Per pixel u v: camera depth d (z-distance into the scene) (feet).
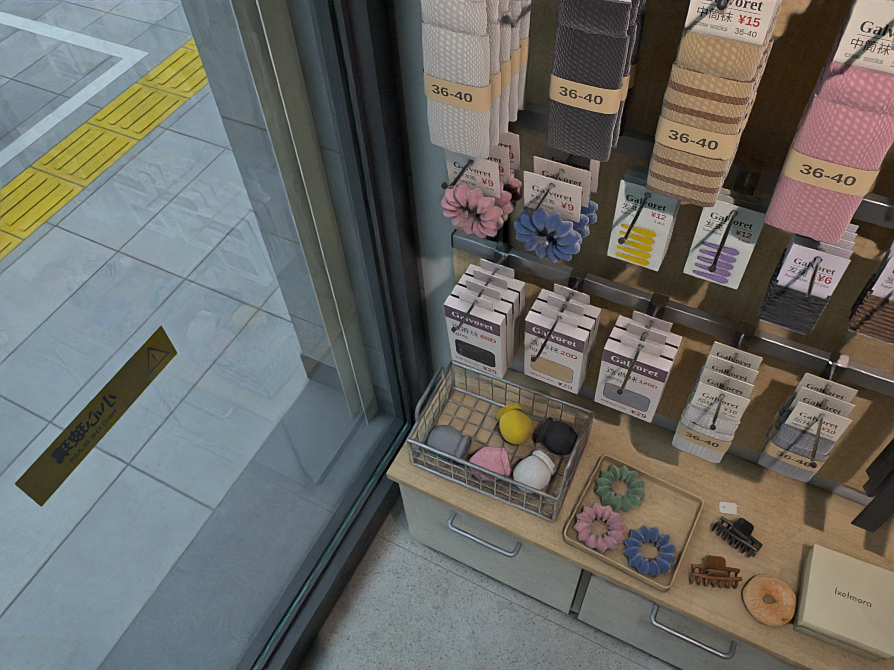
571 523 4.323
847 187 2.246
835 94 2.064
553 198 2.950
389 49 3.443
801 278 2.681
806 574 3.954
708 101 2.257
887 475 3.399
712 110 2.273
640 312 3.938
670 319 3.629
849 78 2.017
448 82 2.570
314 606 5.221
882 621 3.725
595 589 4.503
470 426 4.791
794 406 3.410
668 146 2.446
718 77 2.199
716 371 3.489
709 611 3.997
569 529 4.308
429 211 4.232
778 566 4.128
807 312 2.769
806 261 2.616
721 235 2.859
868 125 2.082
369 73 3.433
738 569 4.041
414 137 3.842
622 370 3.655
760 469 4.500
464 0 2.319
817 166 2.240
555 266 3.770
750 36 2.084
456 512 4.650
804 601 3.828
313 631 5.303
